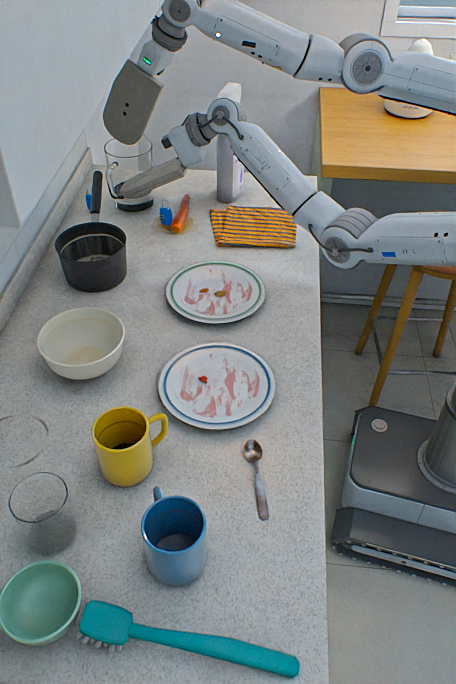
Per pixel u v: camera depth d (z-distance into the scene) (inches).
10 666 28.04
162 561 28.75
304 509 34.08
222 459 36.54
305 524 33.40
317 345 43.85
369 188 87.40
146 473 34.96
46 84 17.67
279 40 44.11
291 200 47.97
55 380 41.23
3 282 45.16
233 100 52.07
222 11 42.88
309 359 42.80
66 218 56.20
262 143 47.98
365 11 71.66
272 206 57.89
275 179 47.98
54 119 18.49
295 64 45.08
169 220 55.00
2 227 44.33
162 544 32.25
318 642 28.87
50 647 28.66
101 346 43.05
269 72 77.62
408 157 63.70
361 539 65.26
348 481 66.84
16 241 46.92
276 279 49.55
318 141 72.90
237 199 58.67
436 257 41.03
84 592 30.59
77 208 57.50
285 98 79.70
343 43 46.08
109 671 27.90
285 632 29.20
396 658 61.38
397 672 60.43
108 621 27.96
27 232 48.89
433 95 46.59
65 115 19.40
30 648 28.62
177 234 54.32
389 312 100.79
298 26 73.53
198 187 60.49
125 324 45.44
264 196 59.25
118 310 46.62
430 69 45.64
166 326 45.30
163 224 55.52
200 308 46.38
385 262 45.29
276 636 29.06
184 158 51.56
